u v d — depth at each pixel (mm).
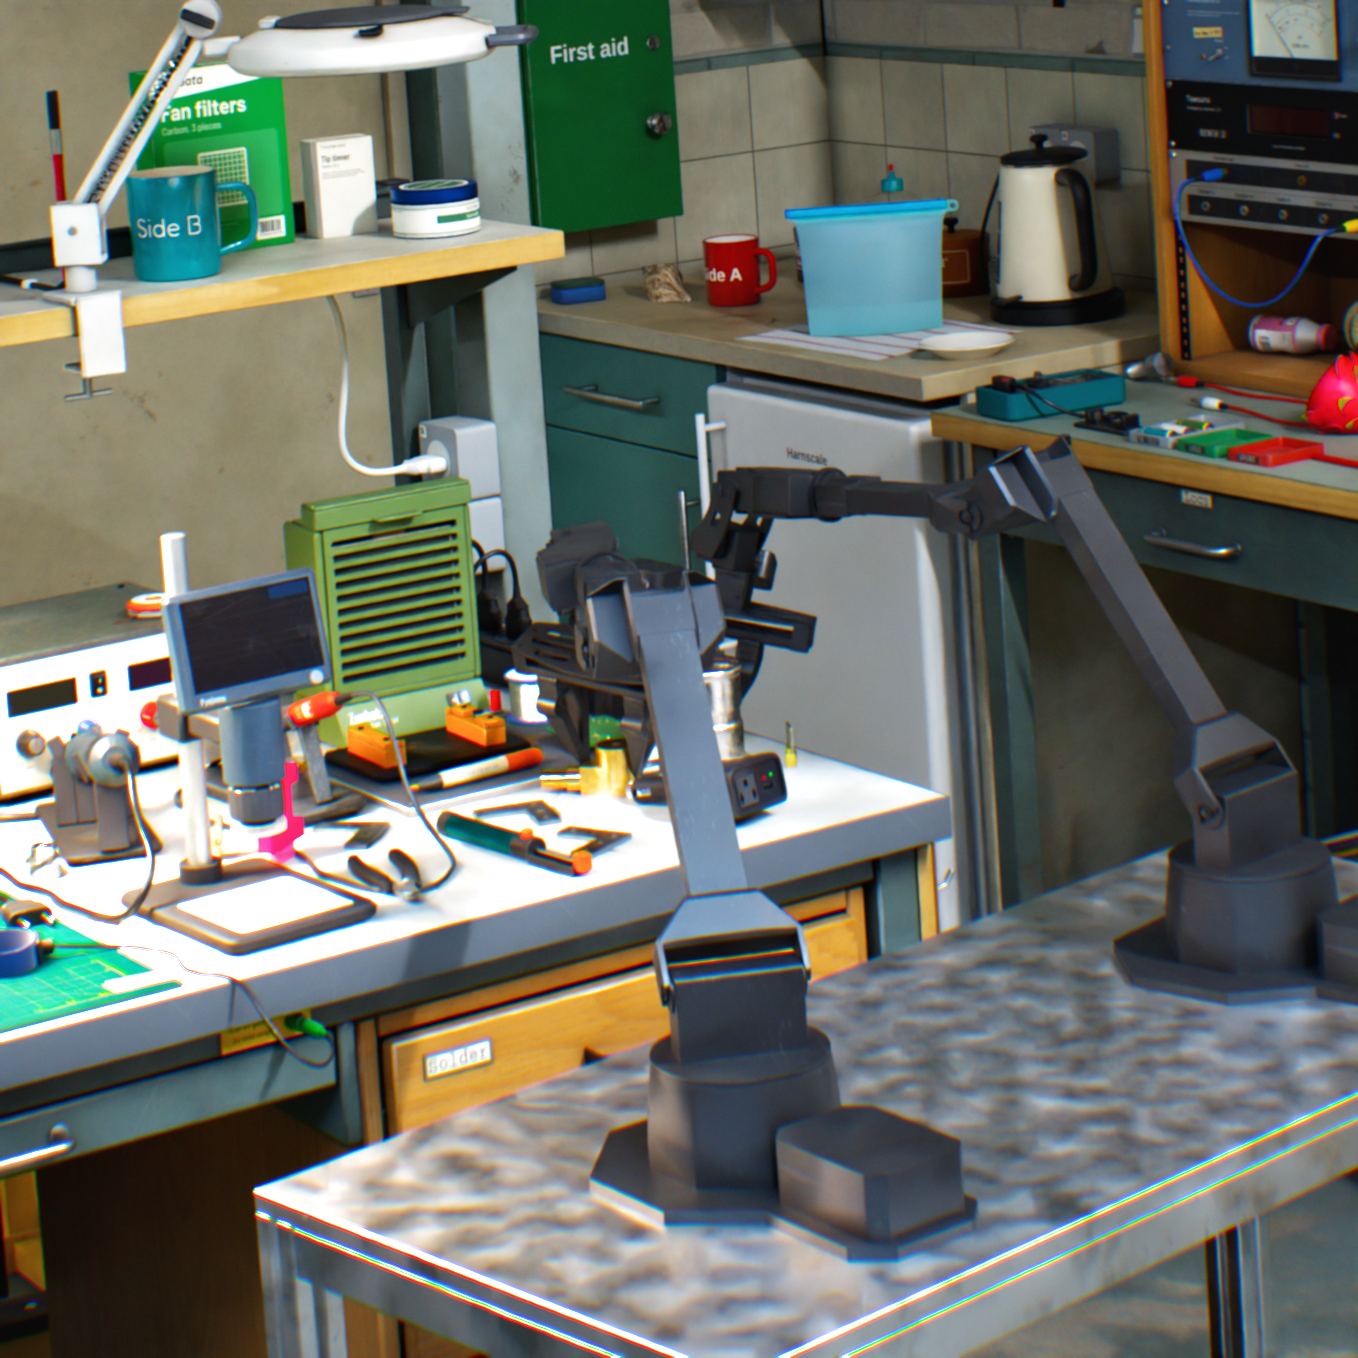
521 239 3588
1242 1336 3384
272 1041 2926
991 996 3008
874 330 5282
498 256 3575
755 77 6002
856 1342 2429
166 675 3439
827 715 5219
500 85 3766
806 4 6058
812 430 5171
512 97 3774
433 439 3792
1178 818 5224
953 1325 2490
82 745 3215
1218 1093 2773
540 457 3813
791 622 3389
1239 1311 3383
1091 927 3155
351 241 3638
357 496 3489
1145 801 5191
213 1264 3238
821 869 3145
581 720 3297
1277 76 4779
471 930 2971
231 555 5668
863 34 5991
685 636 2835
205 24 3330
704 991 2664
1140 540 4621
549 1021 3046
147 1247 3346
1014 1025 2940
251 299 3442
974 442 4818
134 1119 2866
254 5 5640
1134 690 5171
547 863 3080
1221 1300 3398
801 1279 2500
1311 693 5207
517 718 3500
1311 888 2998
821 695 5225
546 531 3821
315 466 5734
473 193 3635
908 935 3235
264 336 5678
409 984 2985
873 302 5281
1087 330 5212
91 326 3349
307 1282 2703
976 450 4884
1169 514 4572
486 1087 3018
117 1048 2816
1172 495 4563
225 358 5646
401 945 2939
